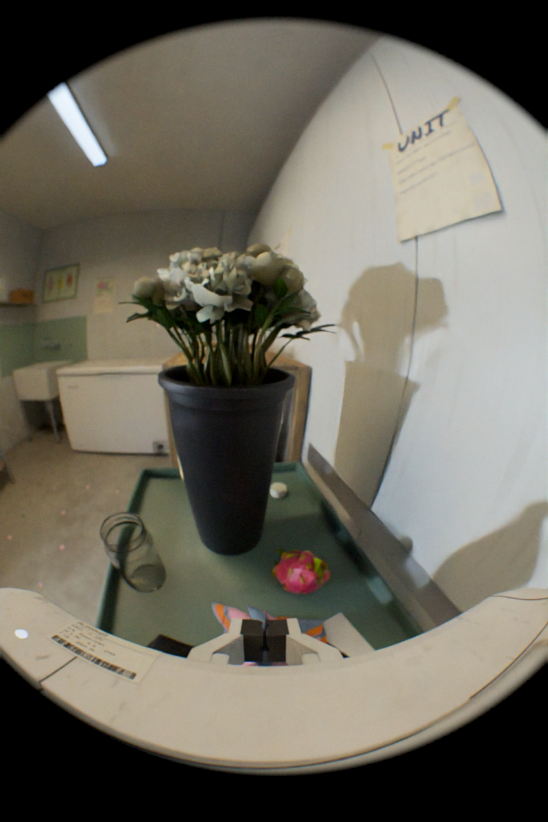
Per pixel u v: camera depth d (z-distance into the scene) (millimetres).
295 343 859
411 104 129
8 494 835
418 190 235
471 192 147
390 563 332
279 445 1068
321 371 658
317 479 676
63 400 1531
